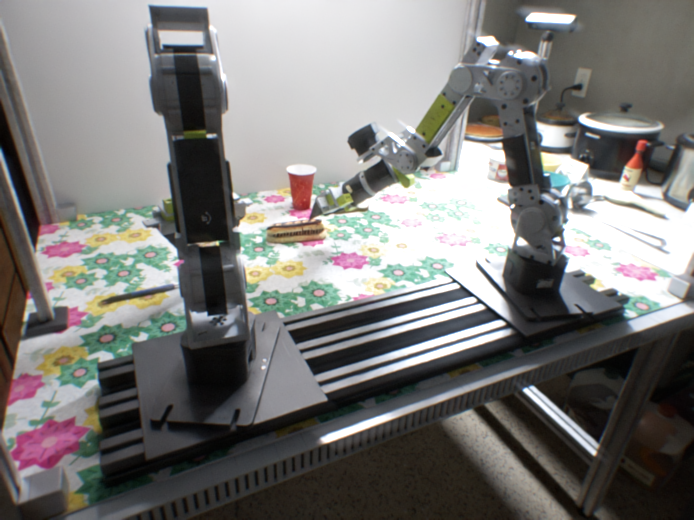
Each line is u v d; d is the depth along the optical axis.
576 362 0.840
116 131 1.181
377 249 1.121
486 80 0.776
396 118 1.506
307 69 1.314
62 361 0.753
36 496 0.518
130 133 1.196
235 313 0.656
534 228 0.817
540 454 1.551
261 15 1.203
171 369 0.678
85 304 0.888
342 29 1.307
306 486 1.420
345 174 1.517
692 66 1.709
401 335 0.784
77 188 1.201
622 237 1.288
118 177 1.230
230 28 1.186
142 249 1.081
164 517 0.572
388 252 1.109
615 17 1.919
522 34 2.336
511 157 0.800
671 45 1.757
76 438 0.627
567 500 1.414
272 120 1.336
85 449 0.613
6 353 1.572
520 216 0.827
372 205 1.356
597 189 1.614
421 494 1.410
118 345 0.790
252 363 0.672
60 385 0.708
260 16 1.203
